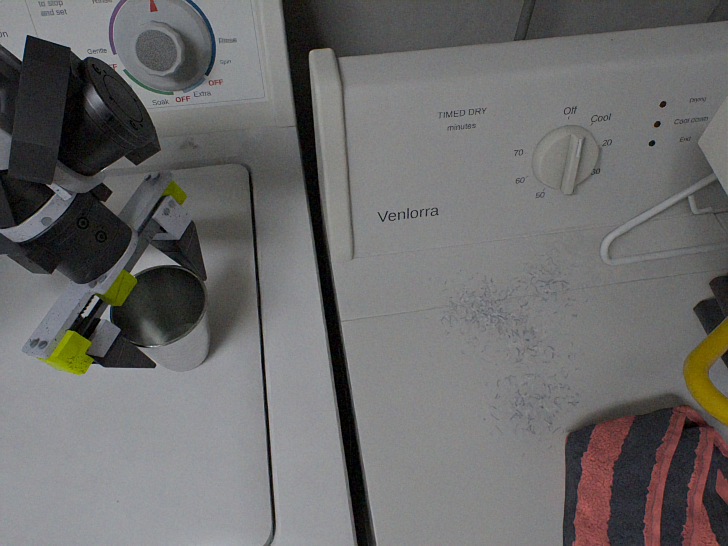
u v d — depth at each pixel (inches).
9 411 19.34
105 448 18.66
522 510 17.58
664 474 15.69
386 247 23.08
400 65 19.75
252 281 22.57
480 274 22.56
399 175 21.23
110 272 15.03
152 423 19.15
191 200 24.78
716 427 19.14
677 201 22.01
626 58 20.20
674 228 23.99
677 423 16.87
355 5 31.02
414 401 19.53
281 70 26.00
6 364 20.32
